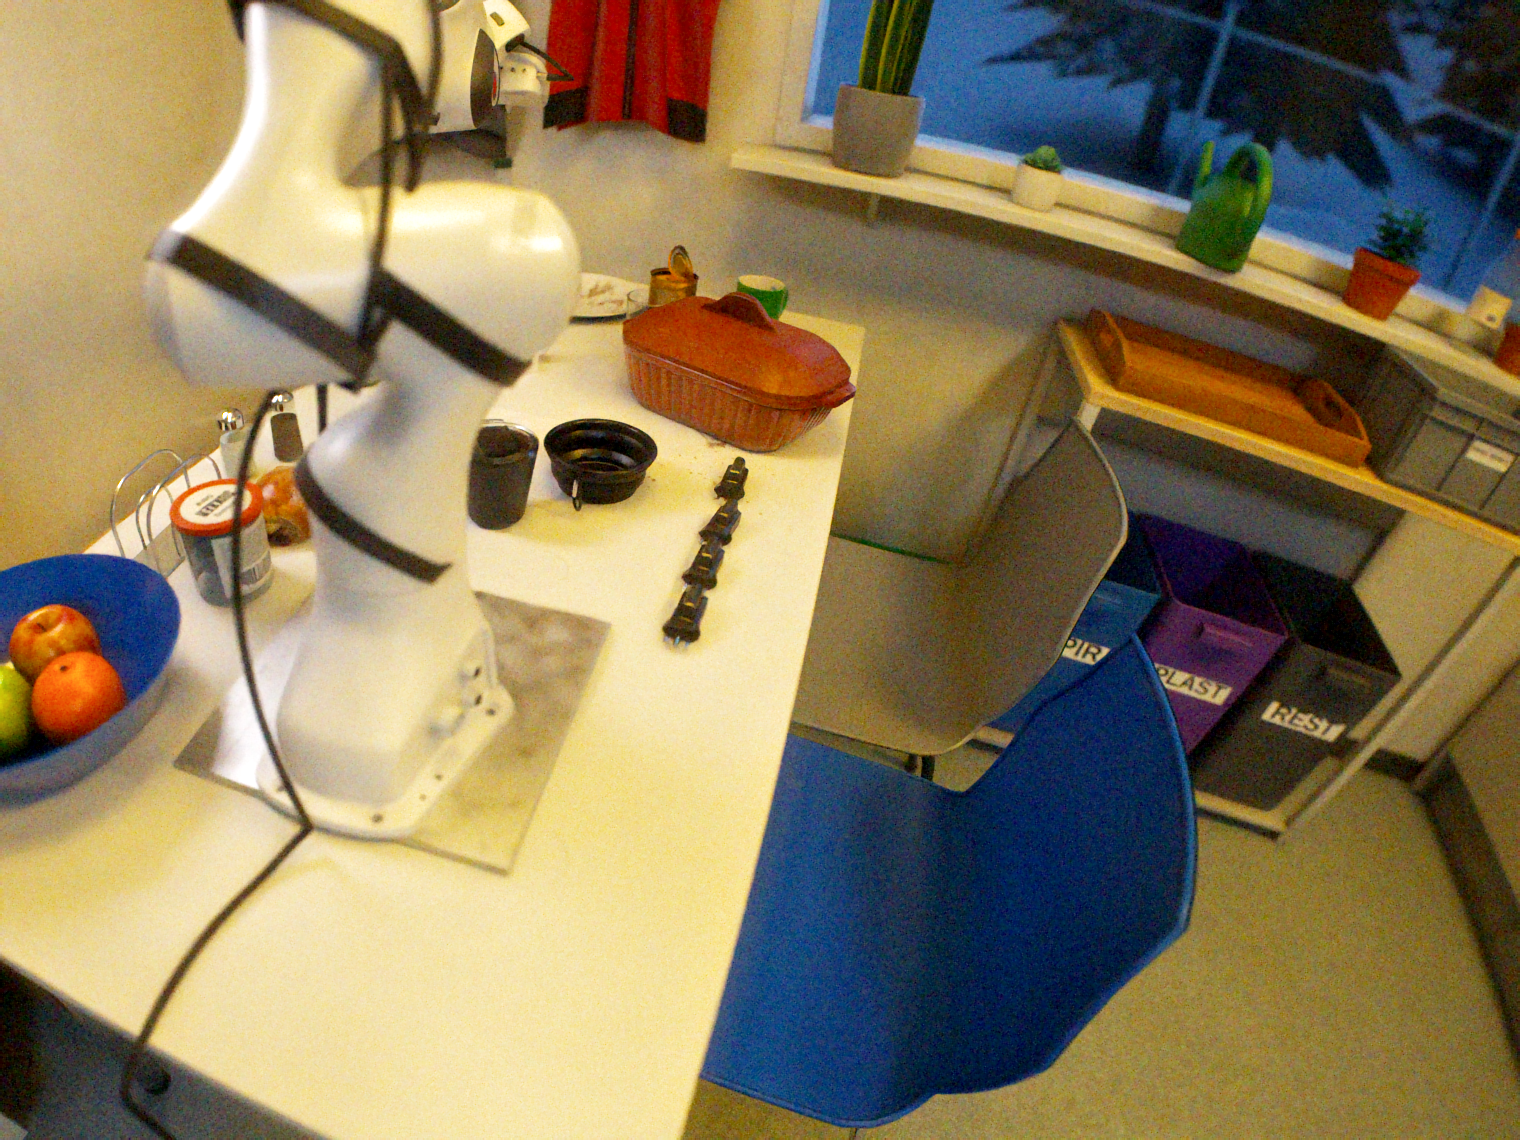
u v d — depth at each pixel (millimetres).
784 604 794
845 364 990
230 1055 469
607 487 888
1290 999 1196
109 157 1125
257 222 387
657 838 595
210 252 386
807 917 862
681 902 557
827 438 1054
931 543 1766
